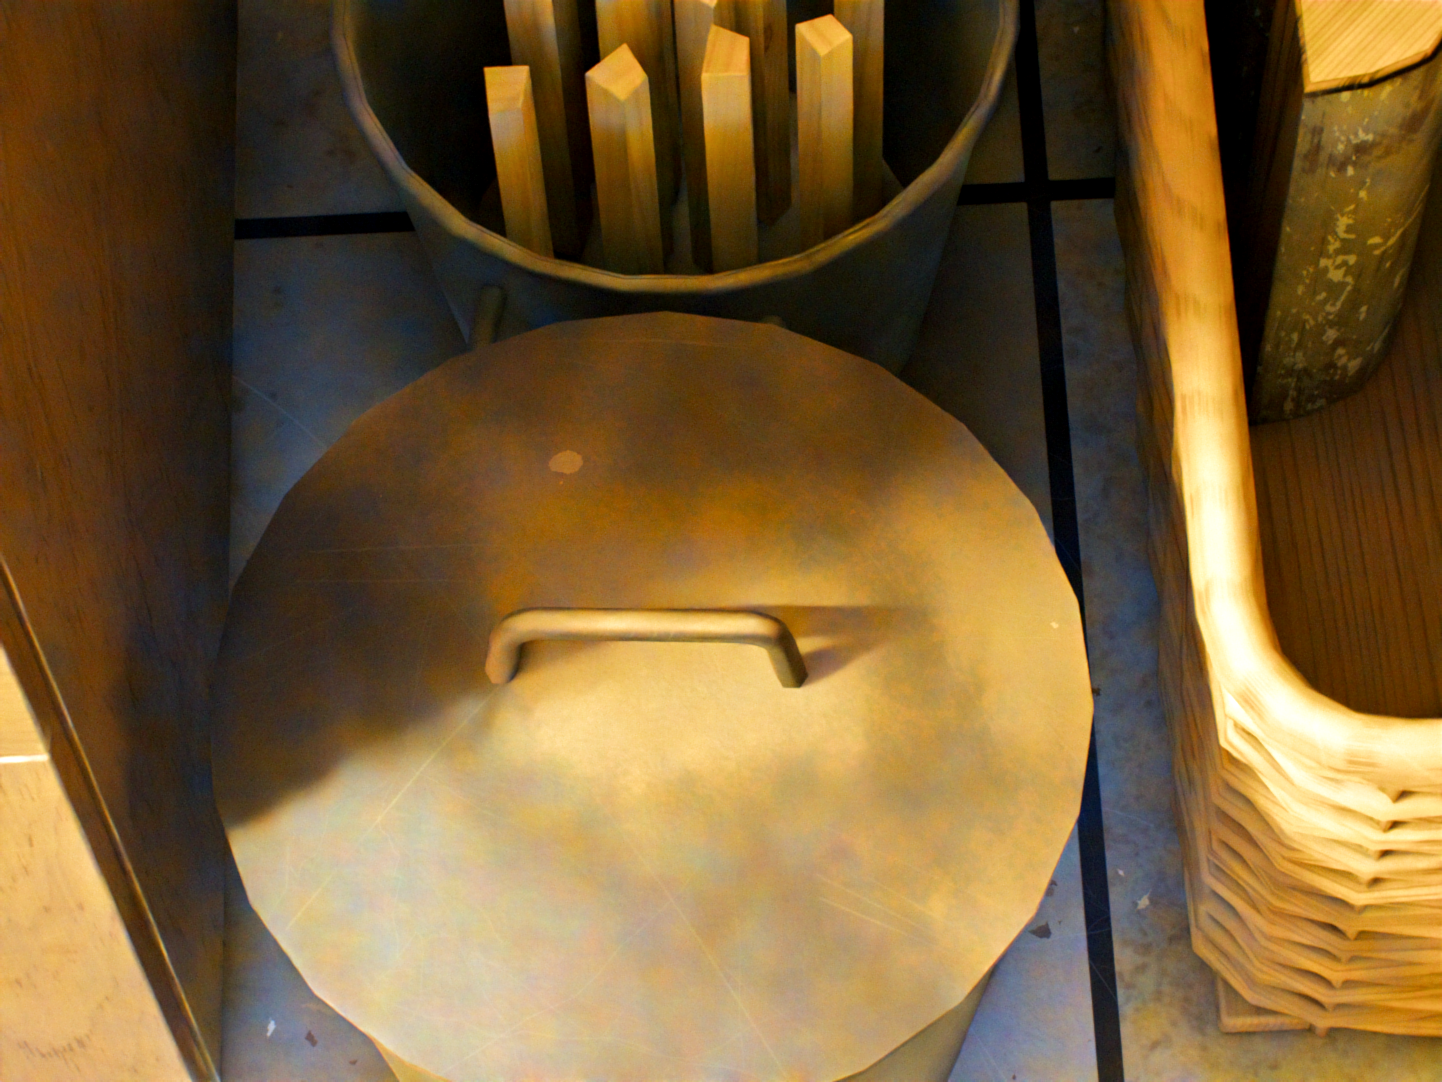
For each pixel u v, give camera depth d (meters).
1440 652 1.589
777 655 1.269
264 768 1.299
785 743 1.282
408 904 1.272
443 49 1.621
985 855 1.279
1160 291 1.423
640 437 1.336
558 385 1.353
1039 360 1.663
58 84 1.250
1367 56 1.424
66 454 1.233
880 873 1.271
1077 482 1.638
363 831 1.282
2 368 1.135
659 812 1.273
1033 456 1.644
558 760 1.281
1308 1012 1.504
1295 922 1.433
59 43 1.256
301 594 1.323
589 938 1.262
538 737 1.284
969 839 1.280
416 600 1.310
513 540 1.316
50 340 1.215
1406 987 1.478
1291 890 1.409
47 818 1.231
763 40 1.565
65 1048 1.407
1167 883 1.563
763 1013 1.257
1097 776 1.583
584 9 1.676
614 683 1.290
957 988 1.265
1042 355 1.664
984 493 1.337
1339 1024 1.504
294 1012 1.549
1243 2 1.580
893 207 1.463
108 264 1.331
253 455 1.653
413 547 1.322
